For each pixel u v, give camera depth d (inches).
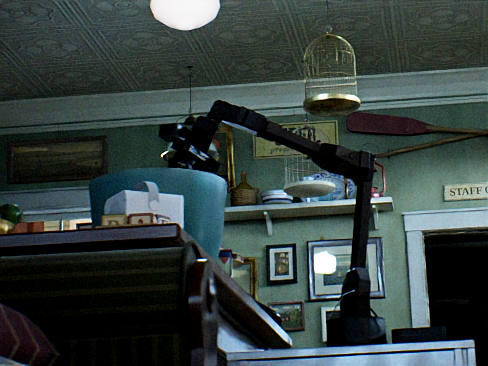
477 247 488.38
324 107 246.34
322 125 338.65
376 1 289.48
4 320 58.88
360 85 339.84
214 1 215.53
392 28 306.27
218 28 301.21
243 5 288.26
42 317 66.89
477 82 338.26
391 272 324.64
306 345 320.23
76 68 323.44
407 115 338.76
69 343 66.85
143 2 284.00
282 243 329.85
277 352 96.43
